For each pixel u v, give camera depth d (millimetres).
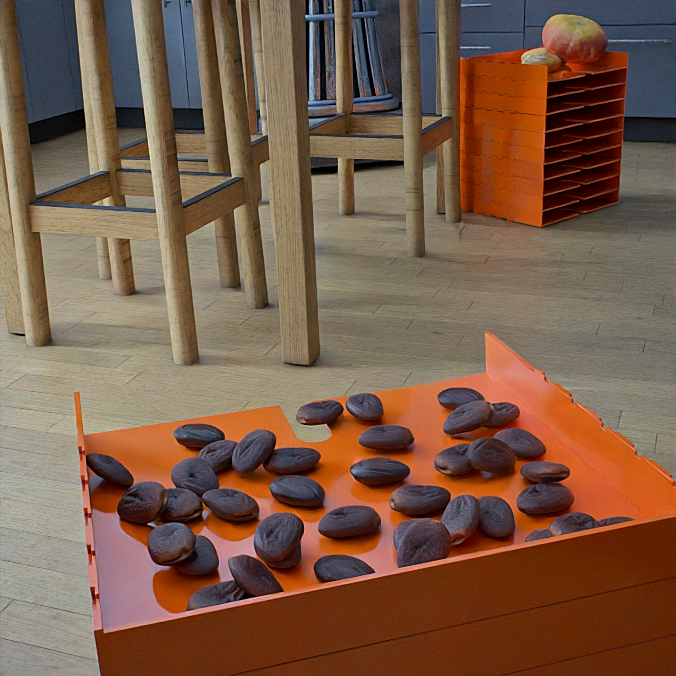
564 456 706
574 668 580
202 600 544
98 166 2294
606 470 667
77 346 1988
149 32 1676
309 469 703
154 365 1882
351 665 533
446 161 2687
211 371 1845
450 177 2701
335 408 767
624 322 1994
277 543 577
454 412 745
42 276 1967
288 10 1610
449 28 2548
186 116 4299
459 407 750
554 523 582
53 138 4246
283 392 1746
